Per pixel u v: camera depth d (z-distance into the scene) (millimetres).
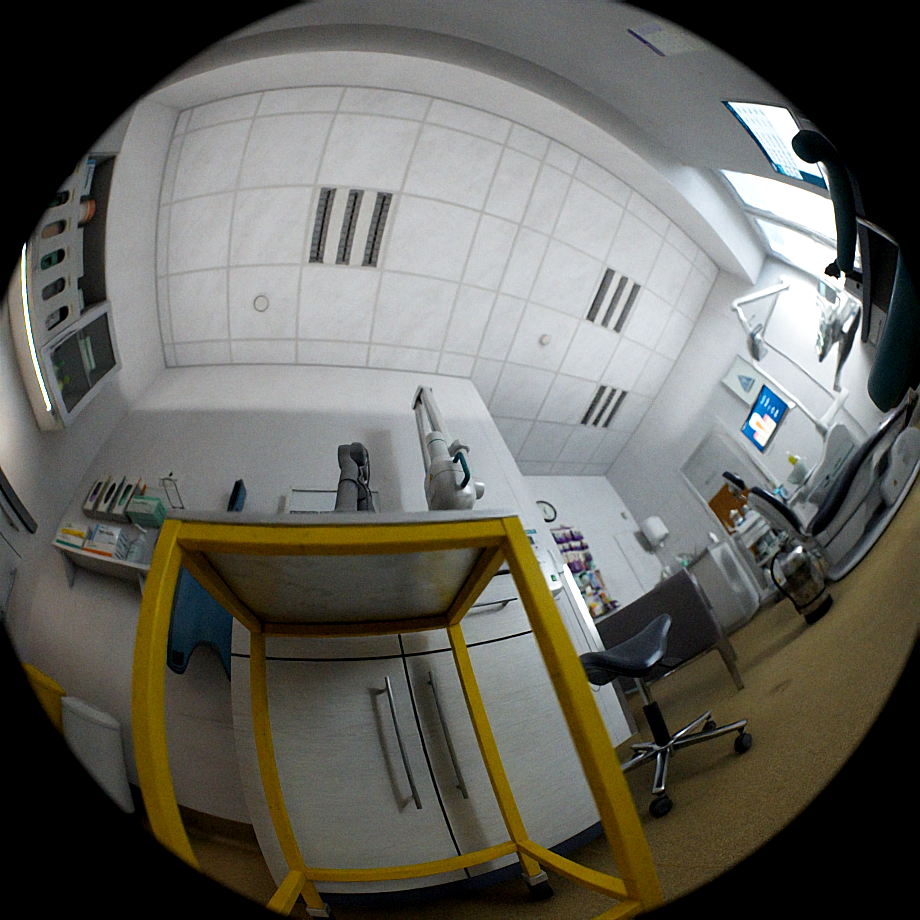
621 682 1089
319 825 209
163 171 565
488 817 299
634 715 1288
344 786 302
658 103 496
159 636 146
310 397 1866
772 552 1569
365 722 426
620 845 77
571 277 2164
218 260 1329
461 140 1227
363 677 501
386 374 2355
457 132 1174
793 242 943
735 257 1590
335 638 547
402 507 1419
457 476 890
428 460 1364
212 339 1710
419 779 354
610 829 100
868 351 678
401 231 1661
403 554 370
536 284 2167
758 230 1252
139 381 1298
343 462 722
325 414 1775
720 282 2244
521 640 657
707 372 2677
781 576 1546
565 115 868
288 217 1337
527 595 298
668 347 2914
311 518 294
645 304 2458
